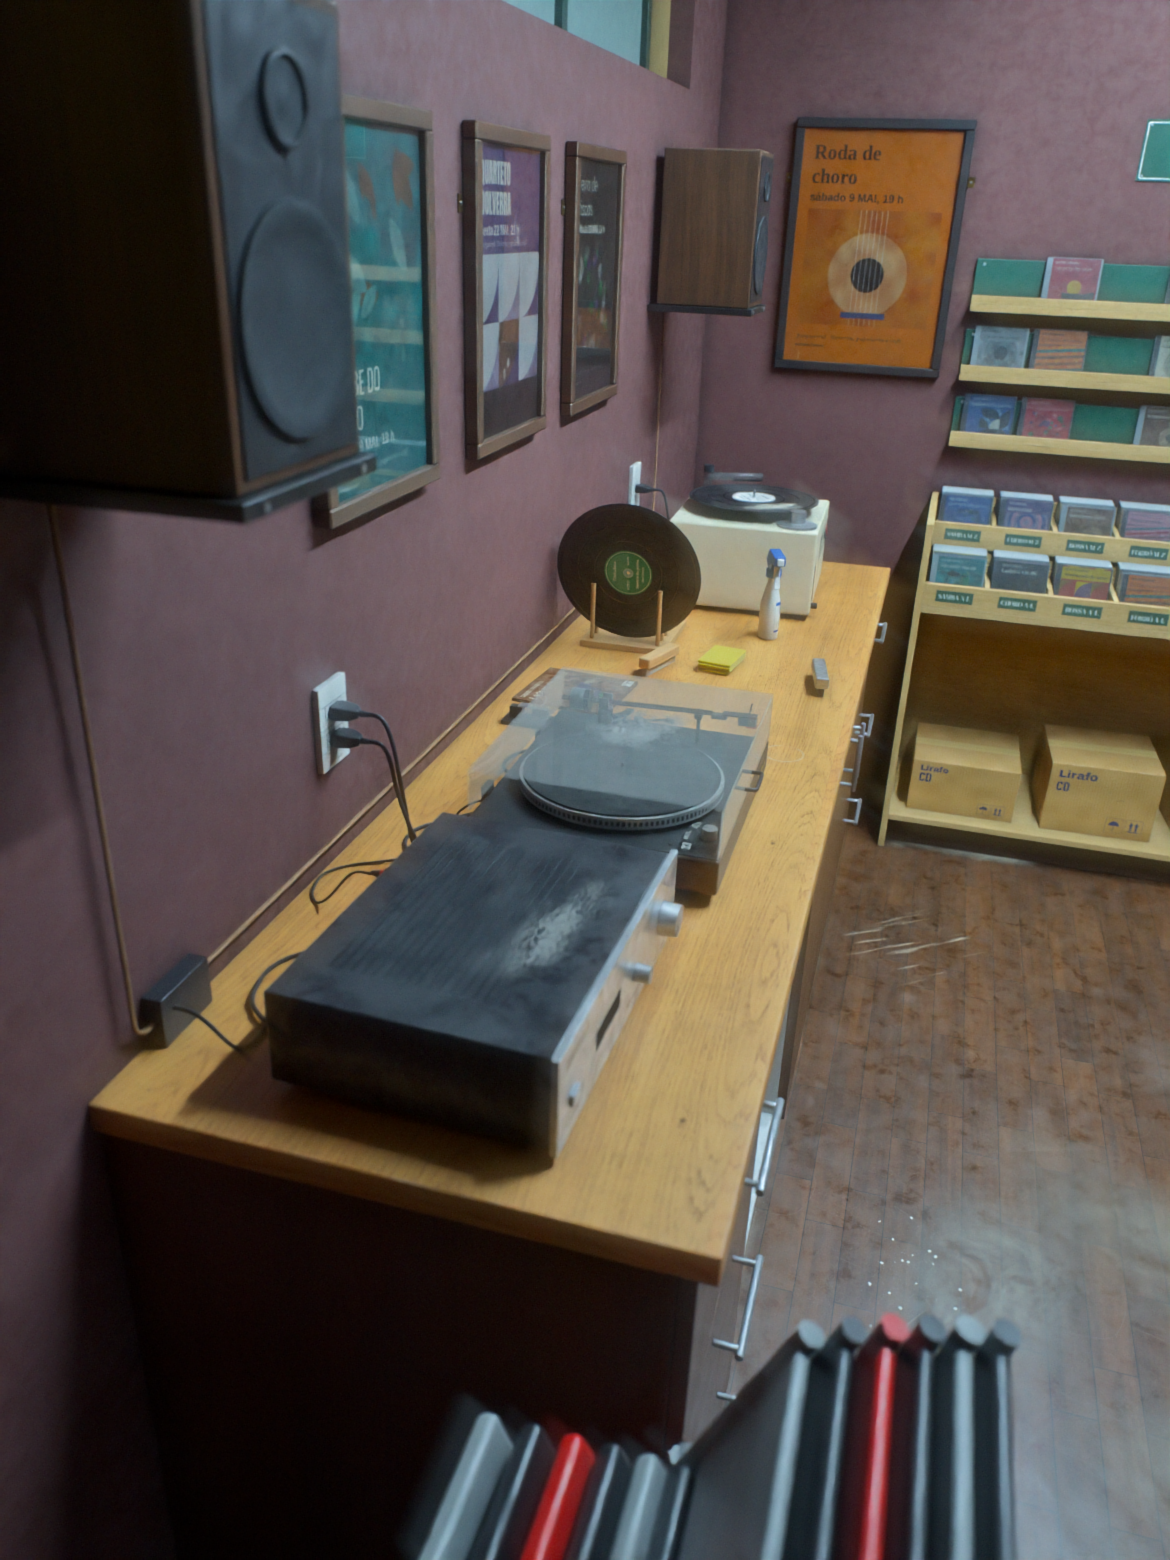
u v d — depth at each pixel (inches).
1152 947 123.16
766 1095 91.46
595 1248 42.59
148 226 31.39
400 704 70.90
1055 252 127.15
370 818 69.19
